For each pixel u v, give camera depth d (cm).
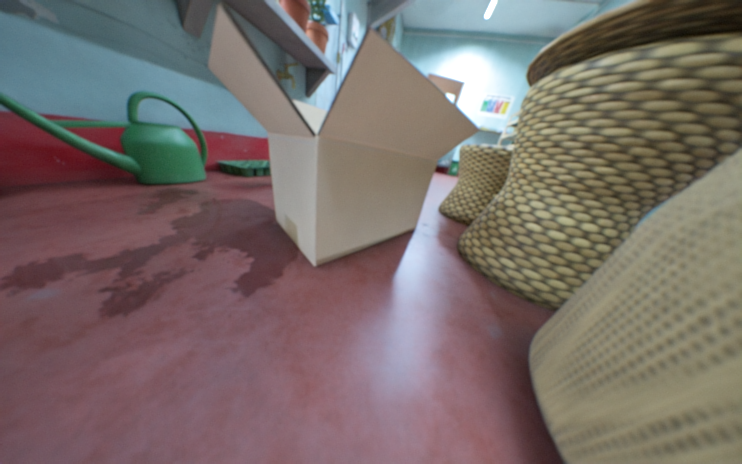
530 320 25.9
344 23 143.8
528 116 29.1
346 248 33.2
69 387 11.7
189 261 25.4
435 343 20.2
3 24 31.2
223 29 13.3
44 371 12.1
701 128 16.3
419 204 46.5
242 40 12.9
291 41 85.9
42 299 16.6
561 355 13.0
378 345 19.0
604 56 19.0
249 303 21.0
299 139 23.3
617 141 20.2
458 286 30.9
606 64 18.8
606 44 19.4
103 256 23.2
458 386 16.4
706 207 8.3
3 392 10.8
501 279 32.2
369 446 12.0
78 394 11.5
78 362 13.0
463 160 64.5
